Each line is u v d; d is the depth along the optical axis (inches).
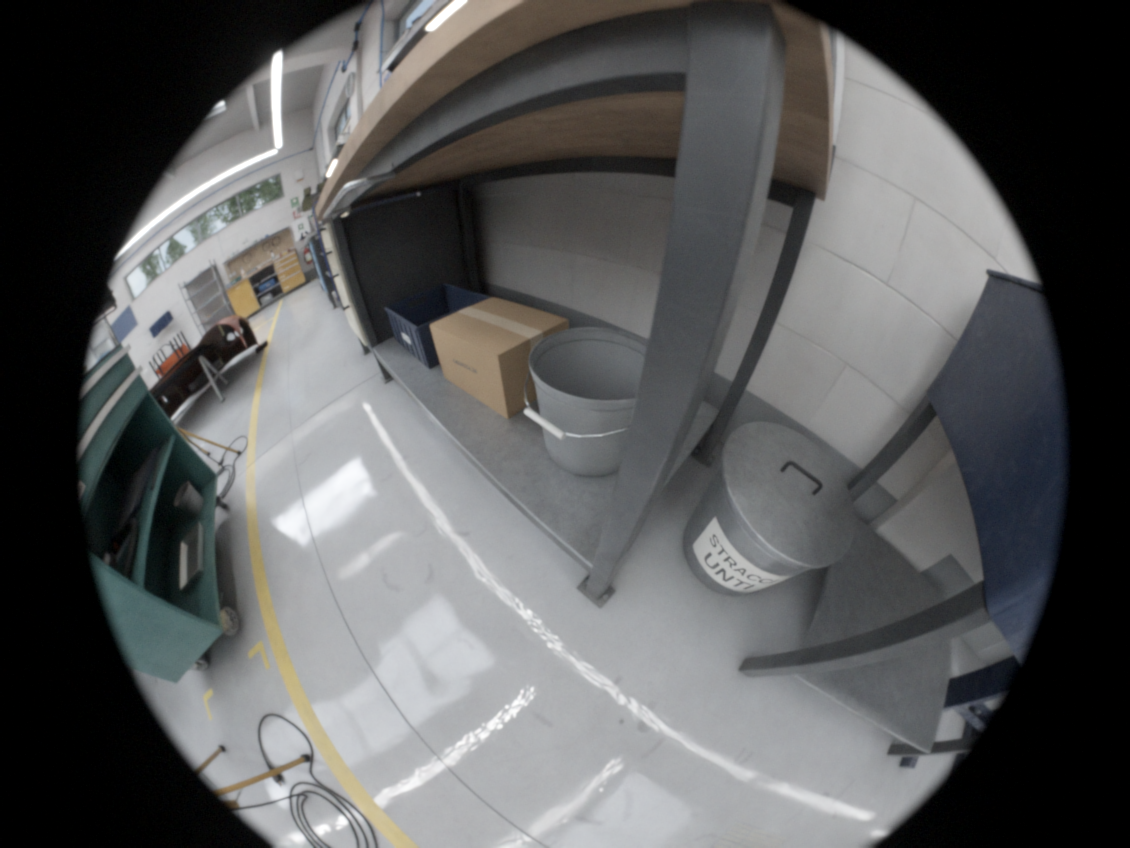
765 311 20.79
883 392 18.50
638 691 19.62
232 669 11.62
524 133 11.52
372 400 43.92
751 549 17.81
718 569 22.61
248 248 94.67
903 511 19.12
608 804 12.01
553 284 43.83
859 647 8.71
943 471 13.61
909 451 17.97
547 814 11.21
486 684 19.61
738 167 2.81
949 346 10.07
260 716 9.72
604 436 20.82
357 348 57.67
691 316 5.47
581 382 28.21
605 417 19.15
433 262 42.19
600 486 24.87
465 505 31.75
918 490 17.25
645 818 10.62
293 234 123.56
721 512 20.46
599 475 25.28
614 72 2.41
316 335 67.49
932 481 15.12
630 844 8.55
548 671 20.89
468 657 21.12
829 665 10.52
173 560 12.60
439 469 34.88
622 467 10.47
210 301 87.59
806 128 3.51
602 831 9.86
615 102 6.26
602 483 25.08
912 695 7.82
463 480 33.98
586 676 20.67
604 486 24.88
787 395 28.11
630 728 17.27
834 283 17.34
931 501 15.53
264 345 68.38
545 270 42.93
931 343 11.75
